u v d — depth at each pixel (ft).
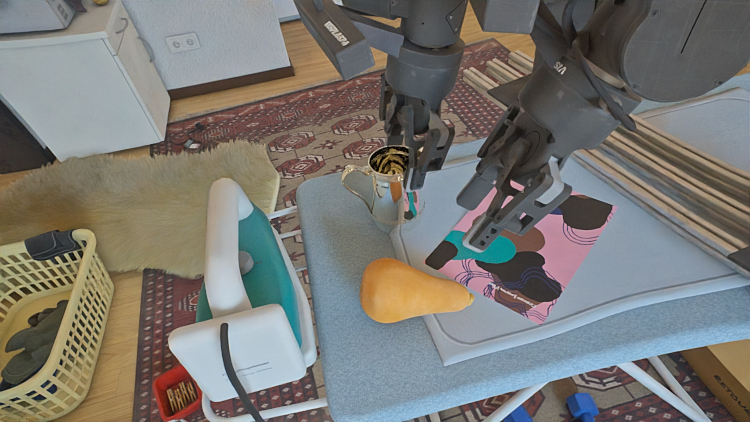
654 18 0.863
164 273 5.896
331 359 1.636
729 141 2.177
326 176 2.344
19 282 5.941
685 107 2.382
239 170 7.058
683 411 3.621
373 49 9.572
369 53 1.277
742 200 1.933
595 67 1.129
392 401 1.510
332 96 8.443
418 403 1.504
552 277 1.764
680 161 2.093
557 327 1.621
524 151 1.254
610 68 1.091
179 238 6.138
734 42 0.864
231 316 1.372
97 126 7.503
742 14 0.845
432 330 1.663
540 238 1.901
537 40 1.111
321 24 1.359
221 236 1.498
